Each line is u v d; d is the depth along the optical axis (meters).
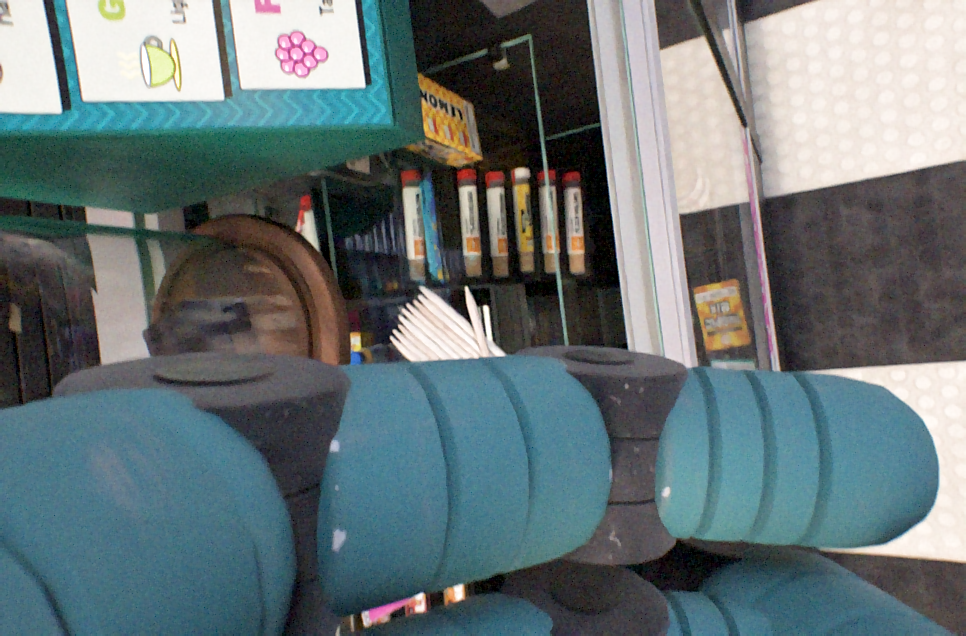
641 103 0.295
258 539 0.053
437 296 0.345
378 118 0.318
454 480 0.072
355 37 0.317
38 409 0.051
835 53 1.088
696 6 0.506
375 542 0.067
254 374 0.069
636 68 0.295
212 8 0.301
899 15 1.051
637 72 0.295
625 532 0.089
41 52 0.283
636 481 0.088
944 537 1.050
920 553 1.064
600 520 0.085
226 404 0.058
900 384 1.064
